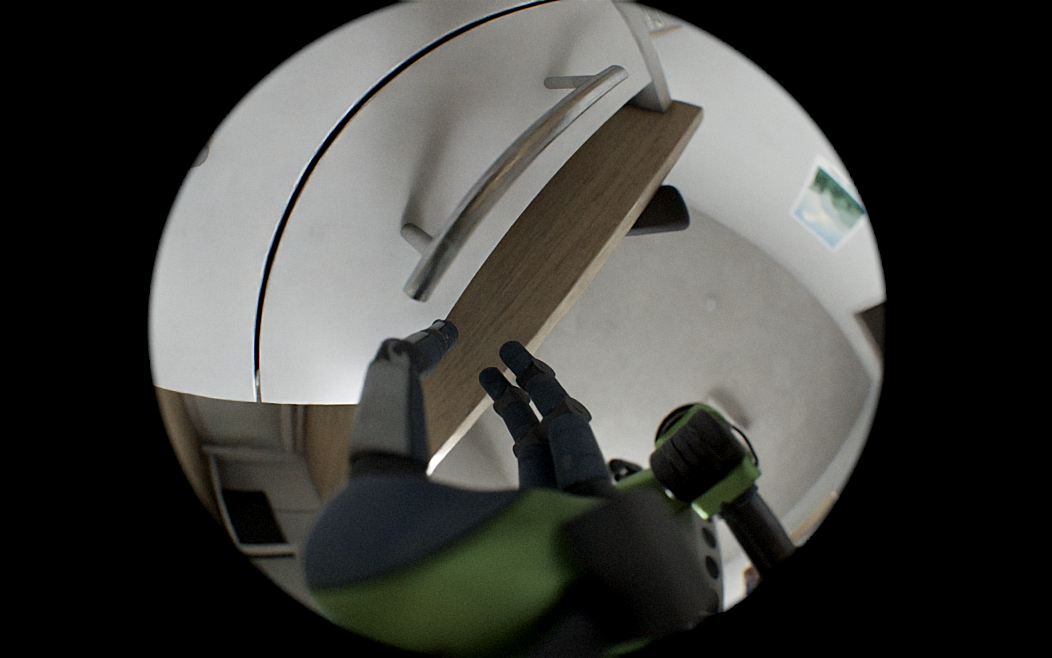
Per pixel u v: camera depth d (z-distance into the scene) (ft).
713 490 0.580
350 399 0.485
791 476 1.989
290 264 0.236
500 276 0.782
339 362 0.408
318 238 0.250
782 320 3.192
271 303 0.238
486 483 5.830
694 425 0.791
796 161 0.920
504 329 0.742
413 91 0.177
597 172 0.652
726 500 0.483
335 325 0.358
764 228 3.005
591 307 5.891
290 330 0.289
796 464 2.028
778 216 2.327
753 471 0.483
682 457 0.734
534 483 0.263
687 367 4.472
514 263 0.761
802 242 2.102
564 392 0.376
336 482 1.552
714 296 4.304
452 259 0.289
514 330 0.723
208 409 1.022
